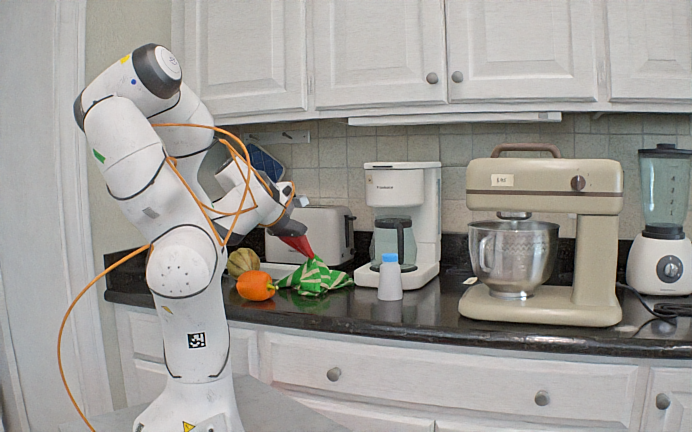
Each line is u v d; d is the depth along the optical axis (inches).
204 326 31.70
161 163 31.04
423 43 50.79
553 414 38.70
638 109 44.52
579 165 39.58
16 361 55.82
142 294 53.16
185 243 29.49
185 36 61.45
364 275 54.47
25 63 48.71
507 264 41.23
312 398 47.83
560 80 46.29
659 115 53.67
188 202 33.22
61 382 52.54
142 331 54.05
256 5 57.27
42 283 51.38
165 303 29.38
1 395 55.98
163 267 28.49
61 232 49.27
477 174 42.65
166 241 29.94
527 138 60.00
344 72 54.47
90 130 30.23
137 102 32.94
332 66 54.91
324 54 54.92
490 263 42.09
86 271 51.72
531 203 41.25
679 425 34.89
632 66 43.68
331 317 44.94
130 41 56.72
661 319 39.46
